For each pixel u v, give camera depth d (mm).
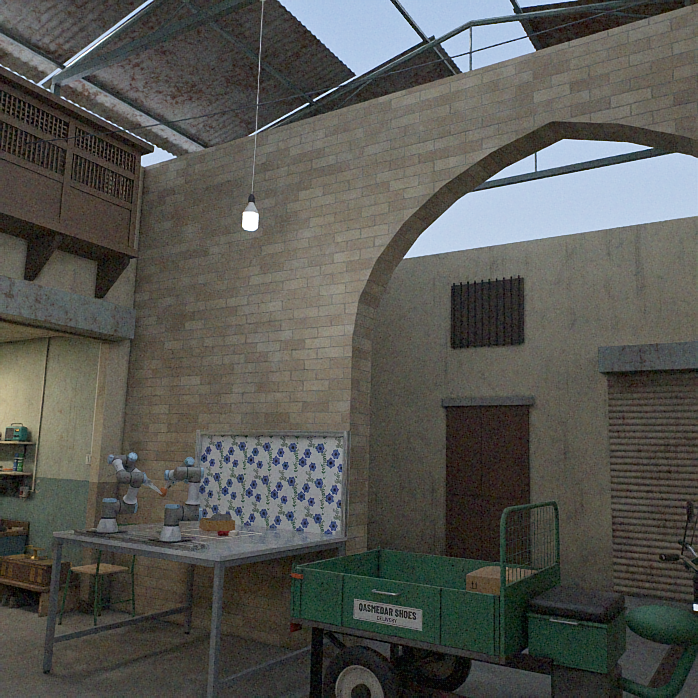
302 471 5037
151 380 6273
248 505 5270
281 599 5142
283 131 5839
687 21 4161
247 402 5610
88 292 6137
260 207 5854
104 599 6099
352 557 4290
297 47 6223
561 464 8061
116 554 6184
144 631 5411
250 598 5300
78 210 5623
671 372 7566
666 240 7797
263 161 5915
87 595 5960
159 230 6522
